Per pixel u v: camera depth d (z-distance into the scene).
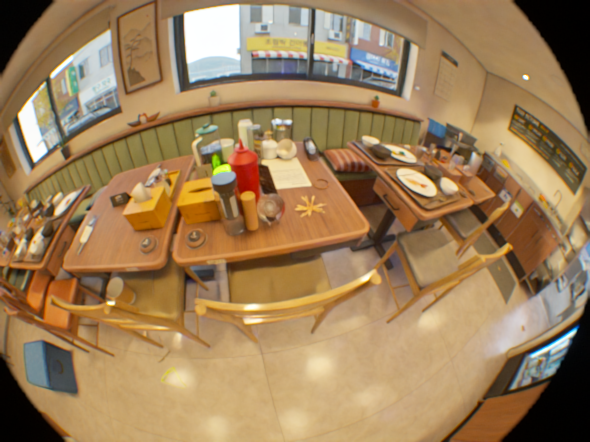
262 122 1.200
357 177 1.306
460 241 0.871
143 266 0.407
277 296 0.638
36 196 0.715
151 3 0.350
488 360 0.412
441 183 0.683
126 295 0.502
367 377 0.664
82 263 0.365
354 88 1.210
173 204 0.594
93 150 0.911
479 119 1.414
